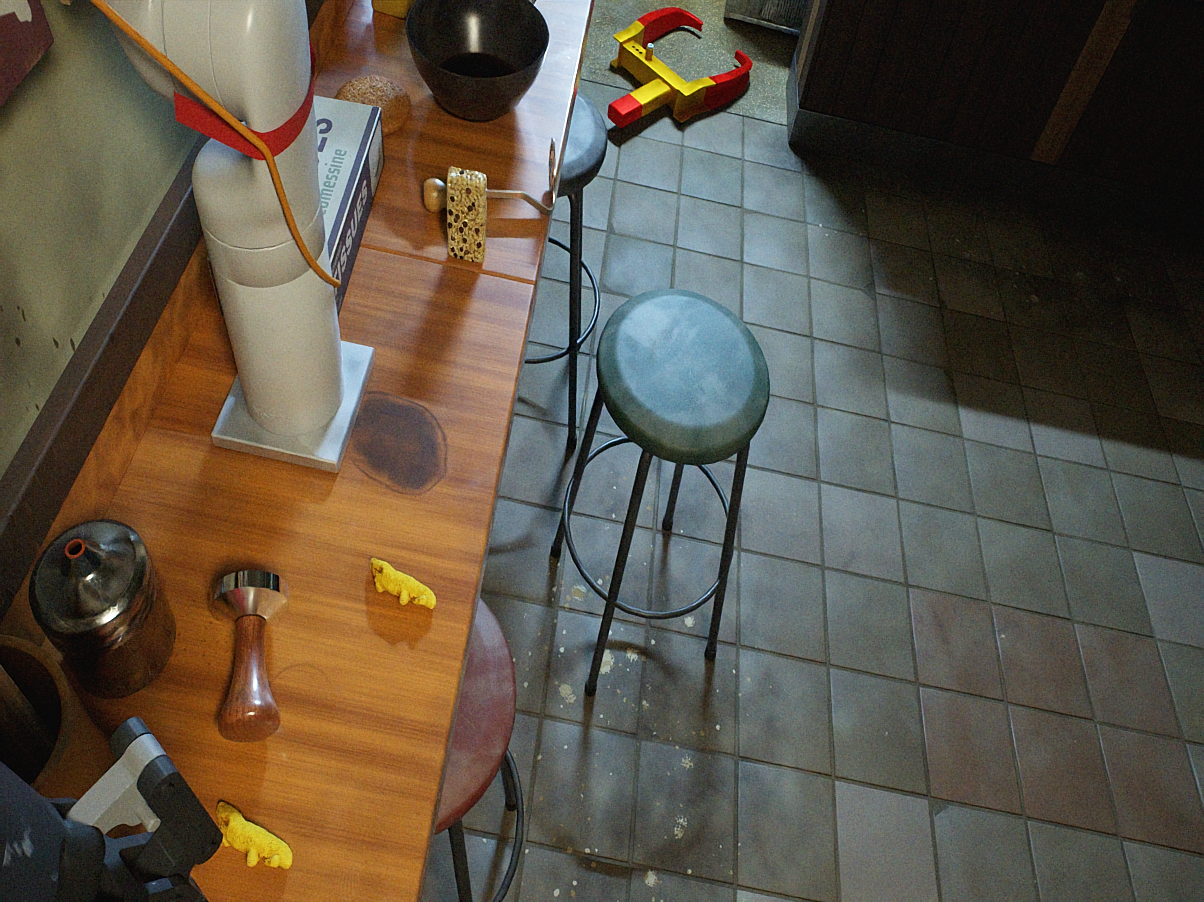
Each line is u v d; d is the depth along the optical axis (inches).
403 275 35.09
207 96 20.51
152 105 28.43
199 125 21.81
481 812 60.71
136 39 19.09
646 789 63.11
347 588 27.50
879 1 95.30
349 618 26.97
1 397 23.00
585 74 110.15
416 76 42.34
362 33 43.69
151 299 28.63
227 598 24.58
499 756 38.99
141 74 21.17
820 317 91.99
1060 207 108.43
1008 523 80.69
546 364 83.51
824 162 106.86
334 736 24.99
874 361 89.57
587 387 82.75
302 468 29.63
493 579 70.52
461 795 37.68
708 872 60.57
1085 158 103.94
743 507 77.61
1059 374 92.20
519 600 69.94
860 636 72.17
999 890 62.51
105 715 24.44
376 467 30.03
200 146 31.55
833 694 69.04
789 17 120.46
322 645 26.39
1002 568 77.75
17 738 20.43
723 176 102.70
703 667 68.83
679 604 71.55
